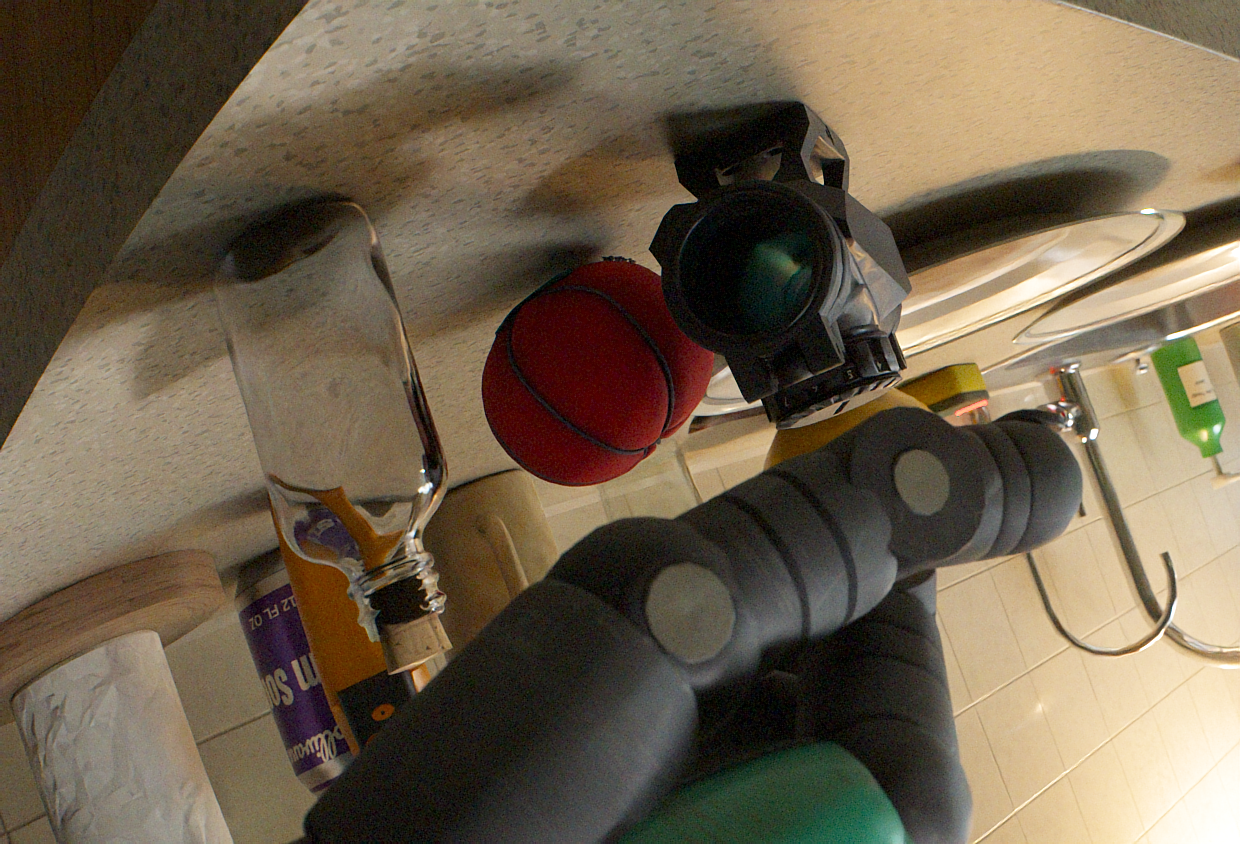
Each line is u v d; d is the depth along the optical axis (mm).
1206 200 704
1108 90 419
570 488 882
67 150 214
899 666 198
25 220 232
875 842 168
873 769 176
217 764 683
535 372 362
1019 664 1383
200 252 235
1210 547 1823
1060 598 1476
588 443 373
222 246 239
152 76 191
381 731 153
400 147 242
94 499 354
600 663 158
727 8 247
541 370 362
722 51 270
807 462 189
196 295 256
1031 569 1303
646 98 280
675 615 167
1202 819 1636
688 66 271
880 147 397
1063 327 933
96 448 312
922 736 182
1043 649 1426
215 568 523
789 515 182
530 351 361
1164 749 1594
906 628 211
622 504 989
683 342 377
